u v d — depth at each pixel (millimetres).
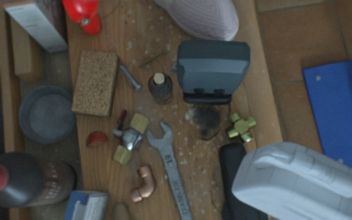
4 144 704
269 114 634
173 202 611
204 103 636
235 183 284
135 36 669
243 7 674
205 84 561
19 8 547
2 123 709
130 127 611
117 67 646
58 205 661
